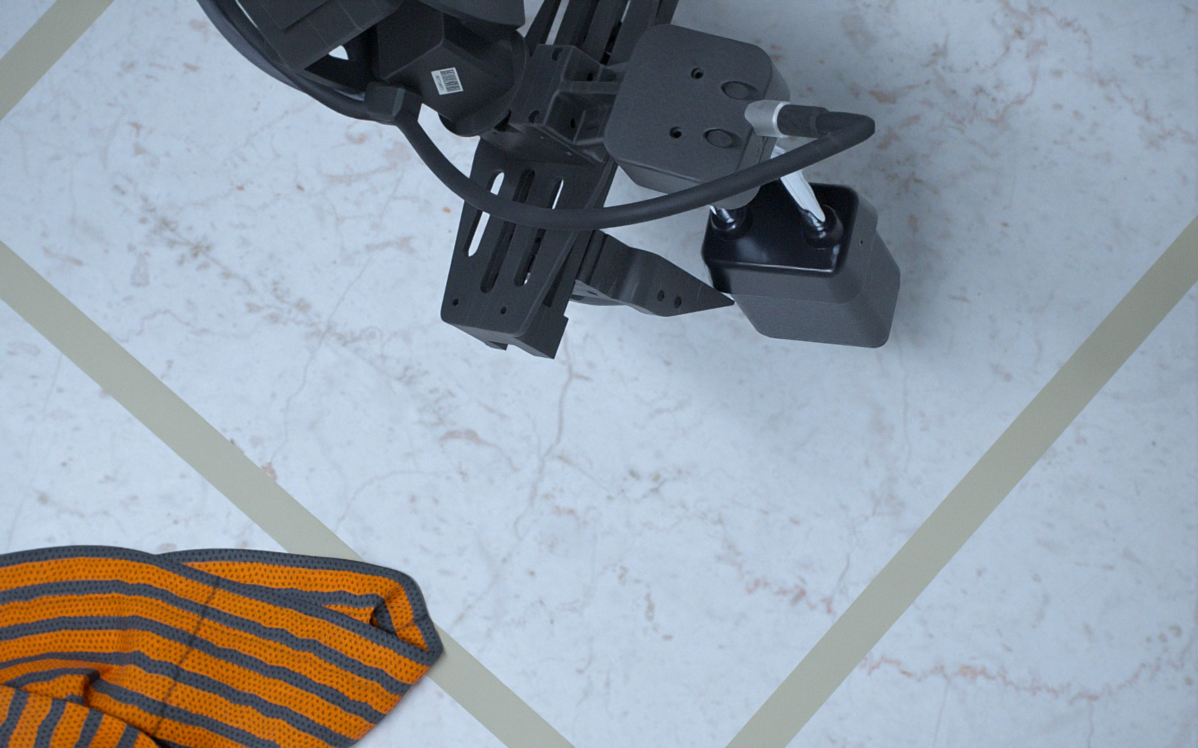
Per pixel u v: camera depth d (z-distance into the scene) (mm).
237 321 1177
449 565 1159
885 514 1163
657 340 1175
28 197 1186
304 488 1164
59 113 1192
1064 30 1199
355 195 1186
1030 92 1194
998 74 1196
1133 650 1153
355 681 1136
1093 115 1193
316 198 1186
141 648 1132
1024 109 1193
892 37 1198
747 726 1147
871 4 1201
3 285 1179
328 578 1152
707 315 1177
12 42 1198
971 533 1161
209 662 1133
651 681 1151
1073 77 1195
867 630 1154
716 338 1176
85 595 1152
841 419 1170
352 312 1177
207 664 1133
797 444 1168
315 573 1154
